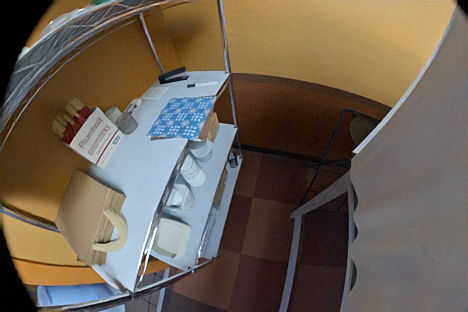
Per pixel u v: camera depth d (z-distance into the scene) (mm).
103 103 361
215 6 428
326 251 1013
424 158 136
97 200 233
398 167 192
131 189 309
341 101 760
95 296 476
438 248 73
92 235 195
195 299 827
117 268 209
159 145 378
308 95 794
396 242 149
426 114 122
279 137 1215
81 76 231
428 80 109
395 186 196
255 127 1162
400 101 199
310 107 871
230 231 1112
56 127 165
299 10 403
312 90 754
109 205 244
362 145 351
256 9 432
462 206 61
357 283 213
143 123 430
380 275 164
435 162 114
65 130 194
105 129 323
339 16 373
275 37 540
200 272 941
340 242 1040
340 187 447
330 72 628
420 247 101
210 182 727
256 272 955
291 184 1312
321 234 1085
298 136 1150
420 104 131
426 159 132
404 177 178
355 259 237
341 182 460
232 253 1026
